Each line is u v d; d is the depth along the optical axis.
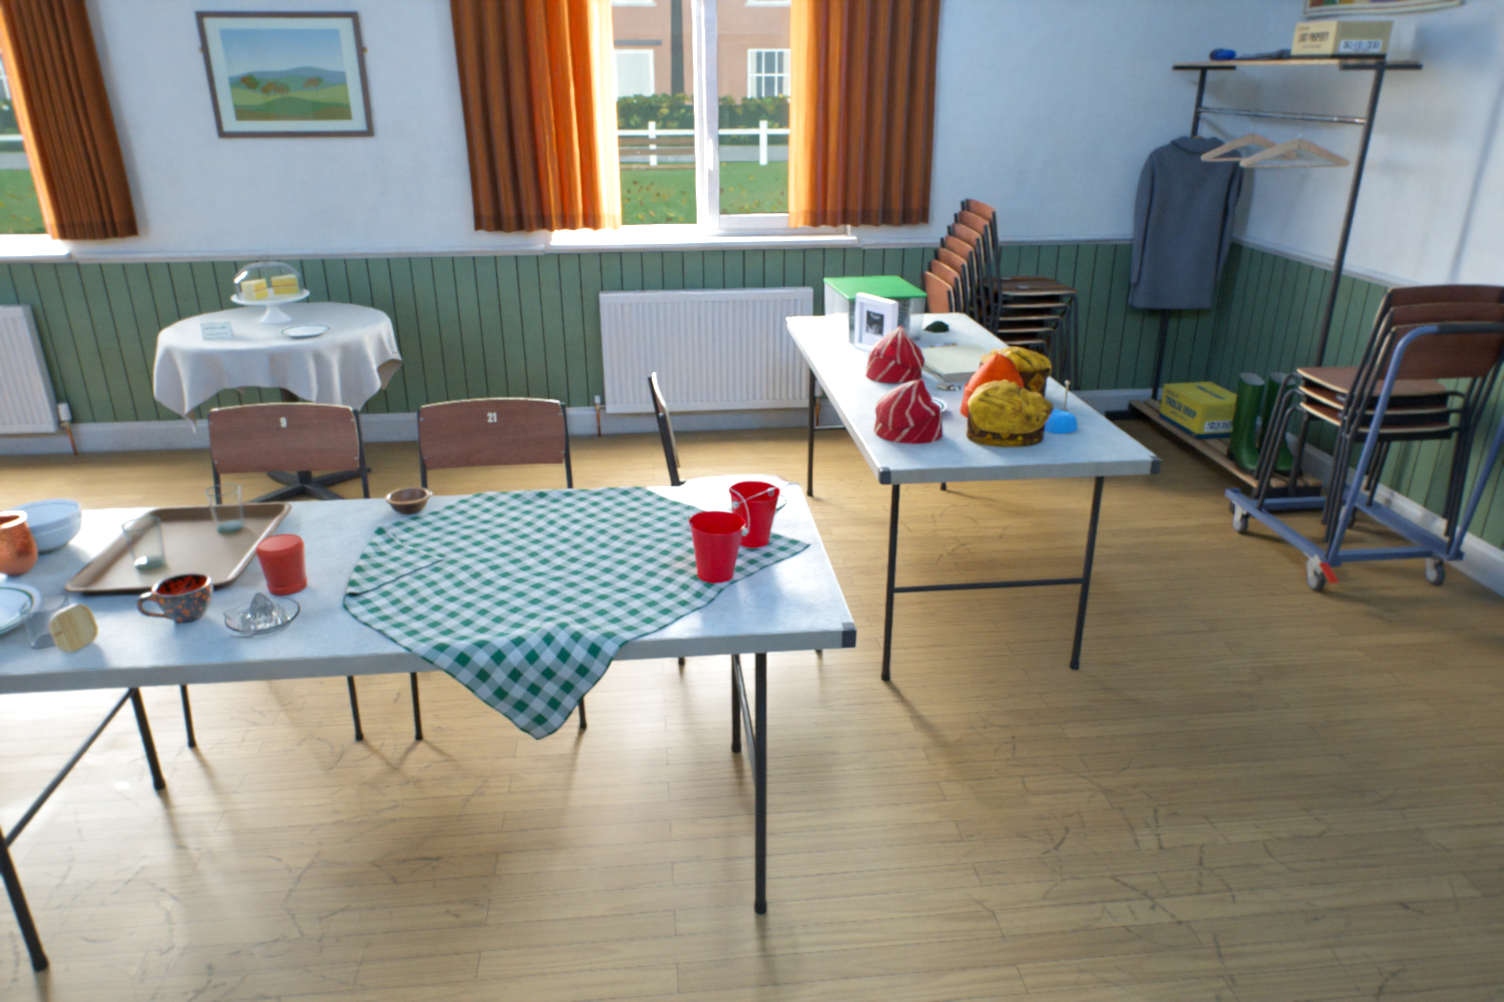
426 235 4.871
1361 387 3.420
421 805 2.629
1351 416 3.474
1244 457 4.460
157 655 1.867
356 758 2.809
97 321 4.862
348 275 4.898
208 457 4.999
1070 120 4.971
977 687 3.124
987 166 5.013
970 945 2.205
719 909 2.301
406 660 1.880
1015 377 3.068
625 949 2.197
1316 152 4.192
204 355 3.920
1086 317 5.349
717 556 2.083
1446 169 3.852
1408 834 2.520
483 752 2.833
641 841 2.504
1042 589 3.710
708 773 2.746
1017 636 3.404
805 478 4.722
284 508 2.450
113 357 4.931
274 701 3.064
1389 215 4.155
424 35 4.551
